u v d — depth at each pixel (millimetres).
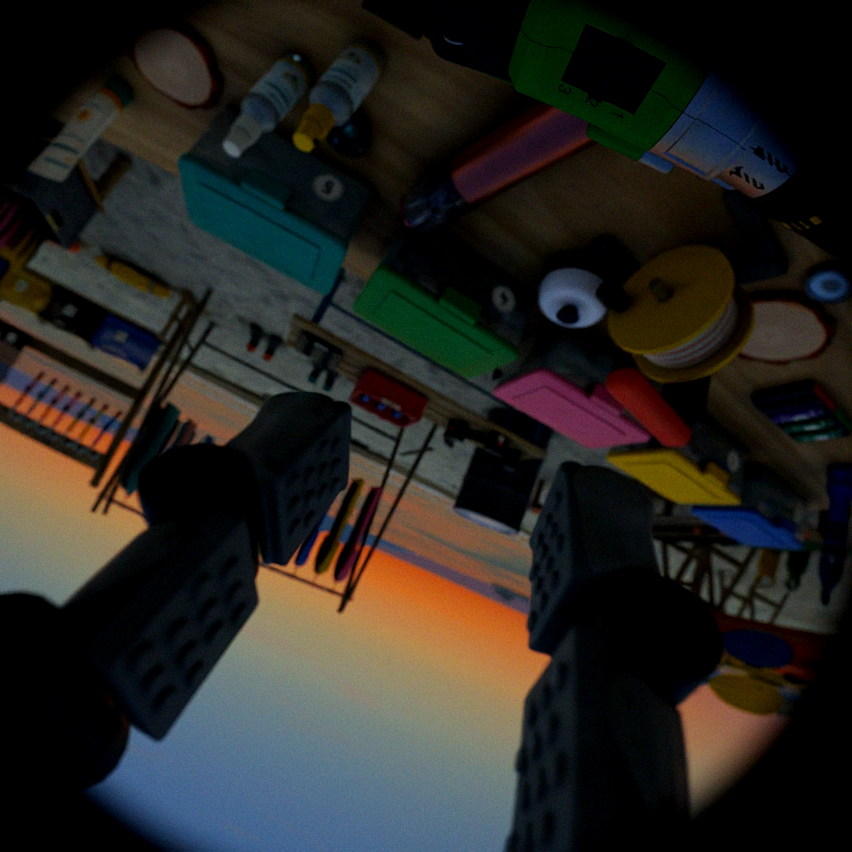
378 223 523
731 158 97
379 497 3712
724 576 4704
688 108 91
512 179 335
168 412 2944
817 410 455
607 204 370
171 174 1798
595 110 104
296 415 61
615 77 94
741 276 358
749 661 2090
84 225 1724
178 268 2776
